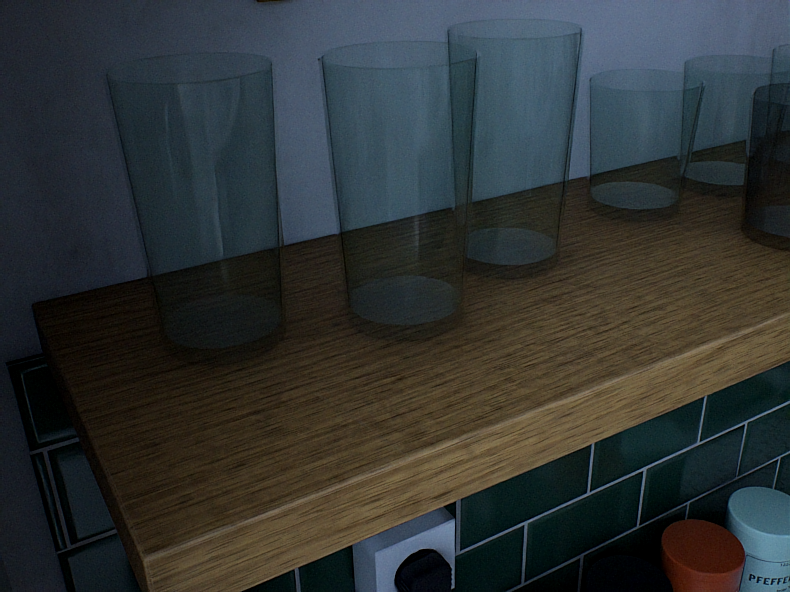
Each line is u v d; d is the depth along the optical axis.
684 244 0.520
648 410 0.399
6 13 0.414
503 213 0.579
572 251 0.515
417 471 0.334
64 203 0.461
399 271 0.494
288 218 0.536
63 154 0.452
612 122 0.651
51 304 0.465
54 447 0.503
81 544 0.538
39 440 0.495
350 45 0.514
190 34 0.463
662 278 0.476
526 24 0.576
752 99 0.726
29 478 0.510
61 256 0.471
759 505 0.842
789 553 0.812
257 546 0.305
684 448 0.858
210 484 0.318
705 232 0.538
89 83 0.445
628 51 0.633
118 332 0.433
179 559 0.289
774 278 0.472
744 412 0.893
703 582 0.765
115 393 0.379
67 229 0.467
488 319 0.435
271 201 0.526
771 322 0.427
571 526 0.806
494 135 0.597
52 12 0.424
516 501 0.748
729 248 0.513
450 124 0.574
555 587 0.831
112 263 0.488
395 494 0.332
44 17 0.423
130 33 0.447
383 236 0.546
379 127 0.546
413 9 0.527
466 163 0.593
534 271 0.489
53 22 0.426
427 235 0.546
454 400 0.366
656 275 0.479
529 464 0.368
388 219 0.576
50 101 0.439
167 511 0.304
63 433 0.501
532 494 0.756
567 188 0.625
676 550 0.787
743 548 0.788
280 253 0.524
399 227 0.560
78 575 0.543
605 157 0.661
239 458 0.332
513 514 0.753
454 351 0.406
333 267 0.502
